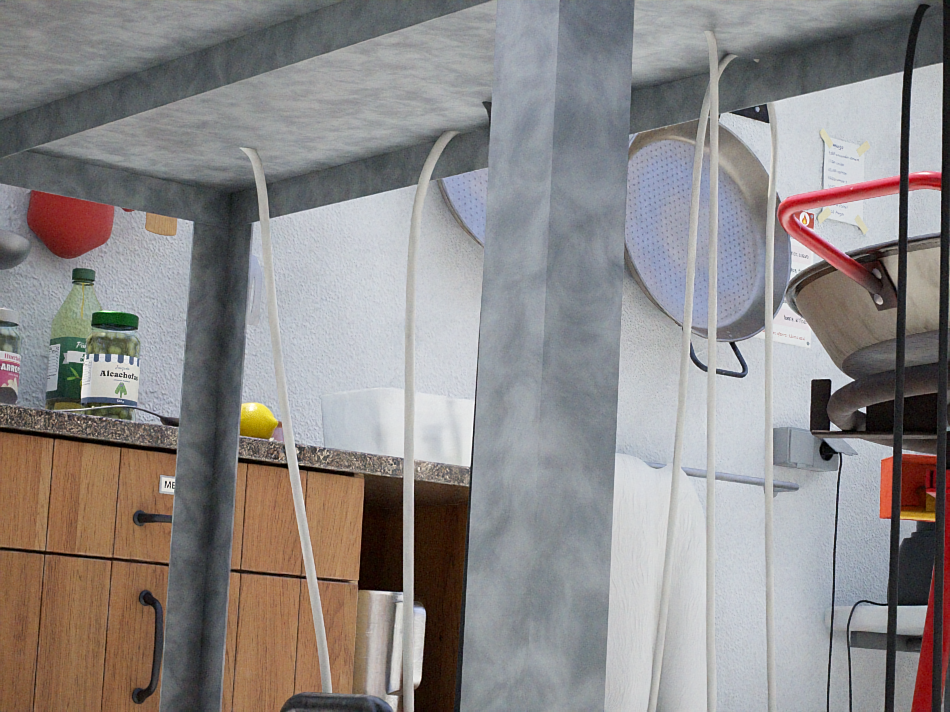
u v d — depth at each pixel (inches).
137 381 127.78
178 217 74.59
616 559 168.64
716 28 55.31
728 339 177.32
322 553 130.52
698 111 59.13
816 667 187.01
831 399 78.07
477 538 32.44
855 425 81.75
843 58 55.45
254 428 130.23
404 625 65.39
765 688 183.28
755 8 53.62
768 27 55.01
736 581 182.30
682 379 55.88
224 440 74.41
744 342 185.06
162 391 151.76
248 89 62.98
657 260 177.51
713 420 54.36
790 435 184.55
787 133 190.16
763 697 183.06
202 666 73.67
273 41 56.82
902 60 53.98
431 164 66.38
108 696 121.43
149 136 68.78
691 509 173.33
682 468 175.31
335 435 159.93
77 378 142.95
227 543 73.49
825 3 52.97
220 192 75.65
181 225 153.72
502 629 31.76
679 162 181.69
